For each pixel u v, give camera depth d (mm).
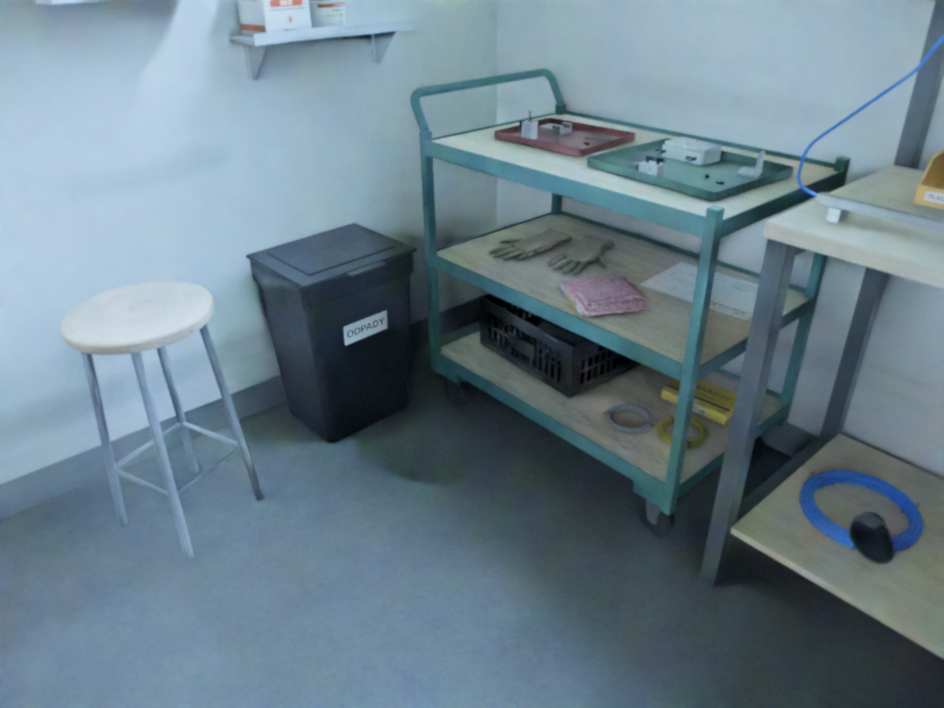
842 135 1664
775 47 1711
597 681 1446
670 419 1868
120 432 2032
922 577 1432
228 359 2177
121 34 1664
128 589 1675
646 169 1601
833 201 1216
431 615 1599
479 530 1830
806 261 1837
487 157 1732
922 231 1173
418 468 2052
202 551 1780
